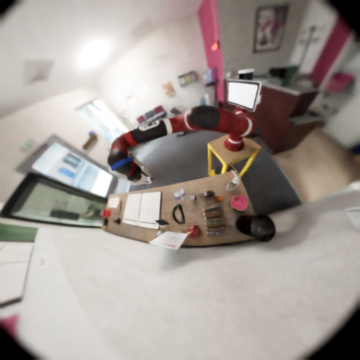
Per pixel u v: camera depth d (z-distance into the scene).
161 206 0.614
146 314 0.060
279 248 0.155
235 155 0.656
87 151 1.893
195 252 0.328
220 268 0.174
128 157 0.335
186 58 1.740
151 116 3.524
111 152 0.293
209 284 0.122
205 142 1.977
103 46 0.827
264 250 0.184
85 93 1.777
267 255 0.153
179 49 1.520
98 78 1.834
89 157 1.924
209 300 0.081
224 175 0.540
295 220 0.293
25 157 0.624
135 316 0.054
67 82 0.995
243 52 0.960
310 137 0.802
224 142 0.764
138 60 1.710
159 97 2.899
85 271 0.124
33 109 0.667
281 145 0.907
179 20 0.879
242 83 0.294
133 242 0.490
